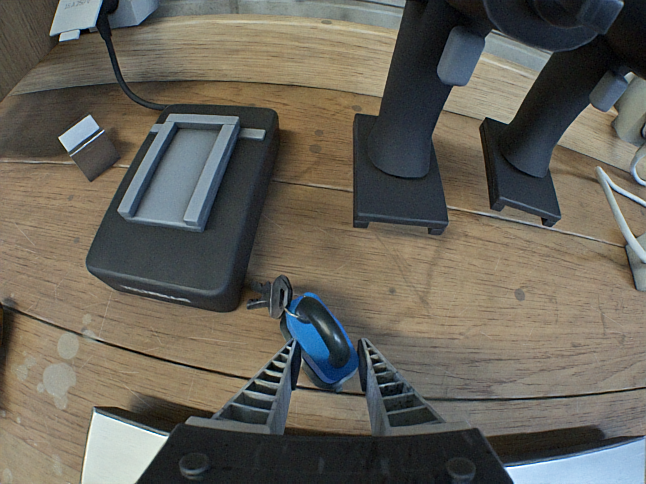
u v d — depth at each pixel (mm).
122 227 189
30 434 153
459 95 302
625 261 253
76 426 163
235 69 312
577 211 277
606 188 220
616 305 228
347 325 213
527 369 201
